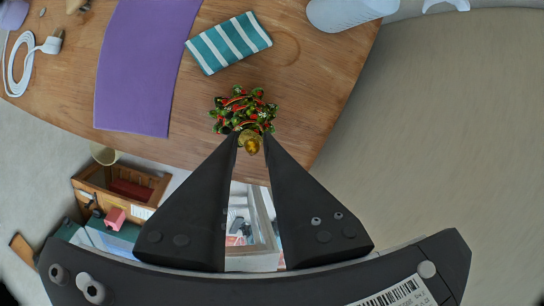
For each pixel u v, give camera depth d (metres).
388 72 0.281
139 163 1.038
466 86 0.140
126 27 0.155
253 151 0.120
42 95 0.130
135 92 0.202
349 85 0.281
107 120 0.201
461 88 0.147
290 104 0.271
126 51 0.172
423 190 0.171
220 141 0.268
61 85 0.147
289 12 0.211
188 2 0.168
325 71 0.262
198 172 0.071
